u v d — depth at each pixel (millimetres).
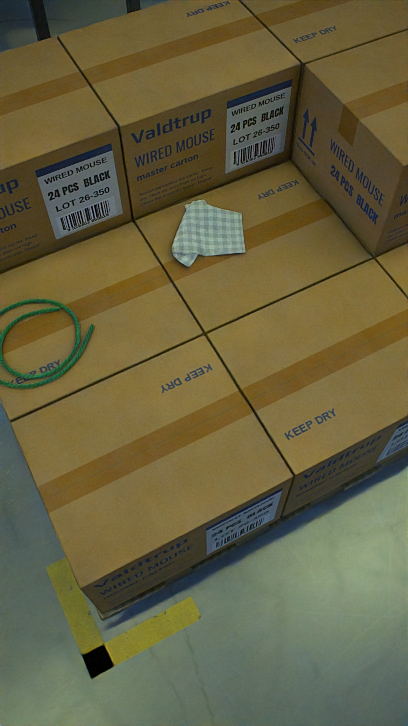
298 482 1159
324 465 1154
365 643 1302
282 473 1114
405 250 1361
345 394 1190
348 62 1286
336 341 1248
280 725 1229
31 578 1370
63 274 1332
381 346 1242
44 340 1252
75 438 1148
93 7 2423
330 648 1298
